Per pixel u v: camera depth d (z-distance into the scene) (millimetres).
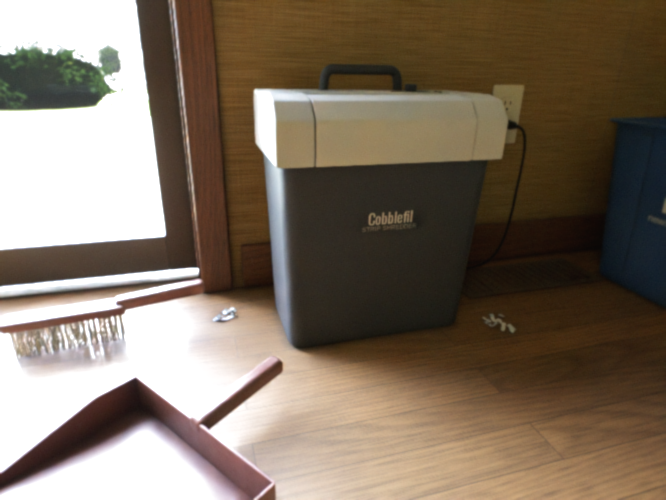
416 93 649
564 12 853
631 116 989
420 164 612
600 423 550
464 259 702
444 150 605
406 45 792
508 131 909
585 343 712
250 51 725
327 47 756
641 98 979
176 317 764
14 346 643
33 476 461
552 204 1018
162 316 766
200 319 759
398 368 644
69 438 496
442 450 507
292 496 449
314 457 494
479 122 604
